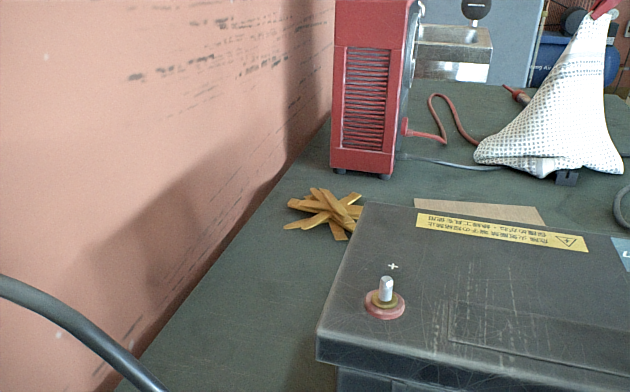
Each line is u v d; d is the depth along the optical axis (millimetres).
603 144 797
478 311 288
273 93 728
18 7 284
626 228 637
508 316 284
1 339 306
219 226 605
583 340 268
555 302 298
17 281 161
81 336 164
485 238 362
